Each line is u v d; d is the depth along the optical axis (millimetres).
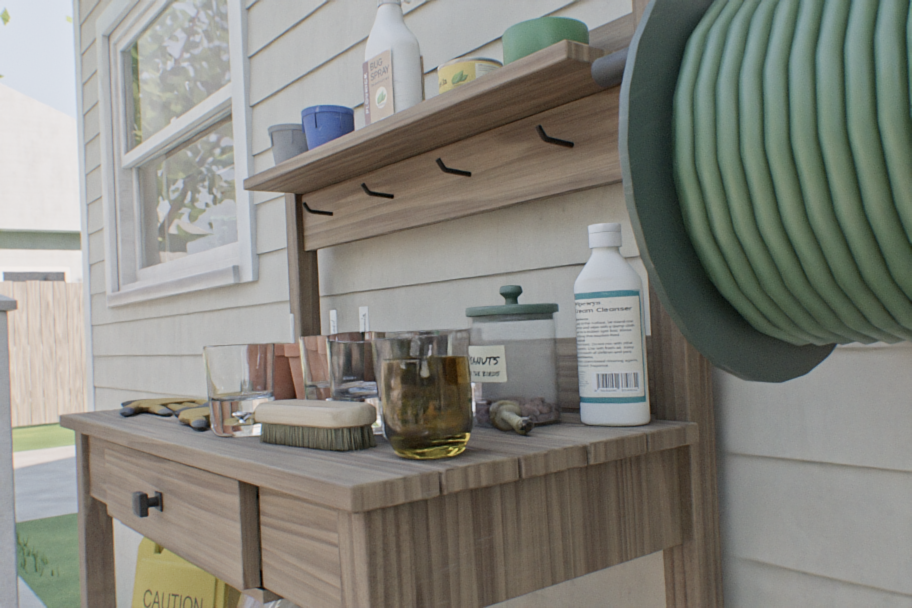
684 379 855
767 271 518
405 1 1170
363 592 615
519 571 720
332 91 1582
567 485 761
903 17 430
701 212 531
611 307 836
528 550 728
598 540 783
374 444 779
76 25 3125
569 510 761
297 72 1691
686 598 860
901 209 436
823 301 518
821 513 819
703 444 865
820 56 459
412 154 1257
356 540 622
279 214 1784
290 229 1573
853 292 489
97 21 2854
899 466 754
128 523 1076
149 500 958
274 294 1805
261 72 1837
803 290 511
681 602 865
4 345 1224
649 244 536
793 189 478
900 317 490
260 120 1849
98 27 2845
